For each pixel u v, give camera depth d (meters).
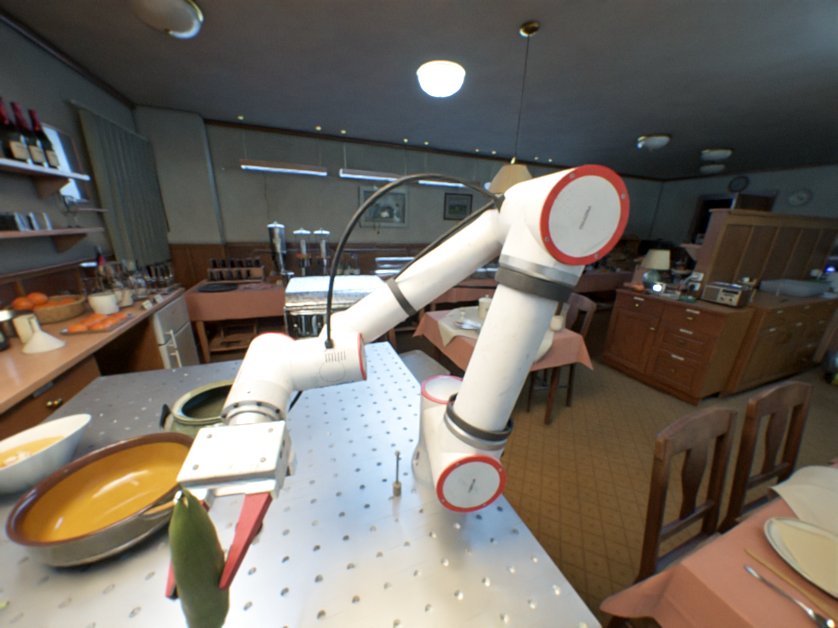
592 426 2.295
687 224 6.234
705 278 2.743
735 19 1.568
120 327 1.499
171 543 0.240
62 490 0.562
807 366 3.152
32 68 1.874
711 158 4.098
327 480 0.668
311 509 0.600
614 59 1.973
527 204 0.395
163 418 0.762
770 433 1.086
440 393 0.630
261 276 3.440
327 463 0.715
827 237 3.462
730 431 0.955
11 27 1.744
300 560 0.510
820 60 1.912
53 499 0.547
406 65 2.130
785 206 4.970
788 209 4.943
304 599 0.458
